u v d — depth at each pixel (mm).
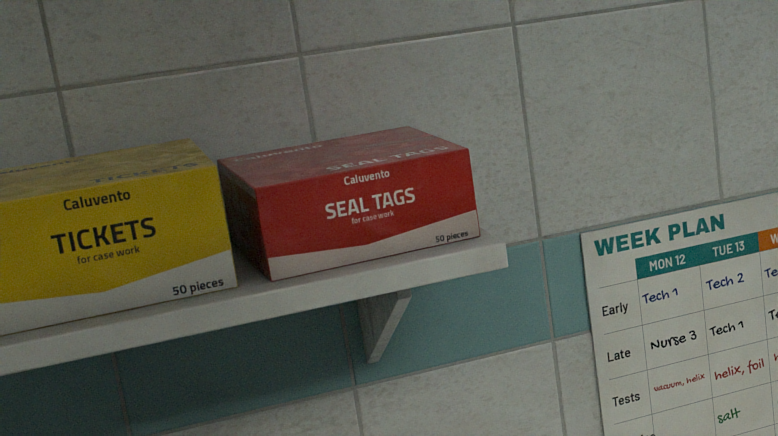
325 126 1275
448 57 1311
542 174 1373
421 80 1304
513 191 1363
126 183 1021
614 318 1429
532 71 1349
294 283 1064
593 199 1401
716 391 1497
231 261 1064
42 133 1175
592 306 1416
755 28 1443
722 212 1460
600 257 1410
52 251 1007
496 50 1330
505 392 1399
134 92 1200
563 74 1363
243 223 1137
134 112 1203
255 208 1069
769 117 1469
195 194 1043
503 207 1362
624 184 1412
